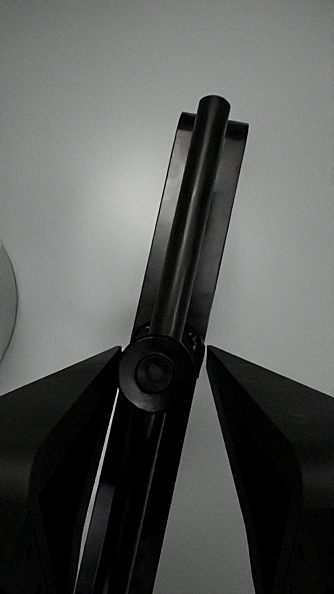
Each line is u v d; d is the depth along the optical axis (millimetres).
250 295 254
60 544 94
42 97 272
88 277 259
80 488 102
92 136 268
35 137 269
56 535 95
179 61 270
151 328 101
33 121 270
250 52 268
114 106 269
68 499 100
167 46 271
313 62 266
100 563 96
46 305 259
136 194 263
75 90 271
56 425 79
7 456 69
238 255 257
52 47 274
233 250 257
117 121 268
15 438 72
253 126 264
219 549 242
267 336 251
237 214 259
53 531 95
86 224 263
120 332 255
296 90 264
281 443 75
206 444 247
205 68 268
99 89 270
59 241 262
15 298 256
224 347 252
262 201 259
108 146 267
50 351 256
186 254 100
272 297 253
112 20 274
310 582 64
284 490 102
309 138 261
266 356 250
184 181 103
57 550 93
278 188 259
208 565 241
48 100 271
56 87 272
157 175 263
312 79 265
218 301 255
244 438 113
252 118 264
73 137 268
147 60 271
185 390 87
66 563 92
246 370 112
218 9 272
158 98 268
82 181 265
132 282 258
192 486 245
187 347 116
